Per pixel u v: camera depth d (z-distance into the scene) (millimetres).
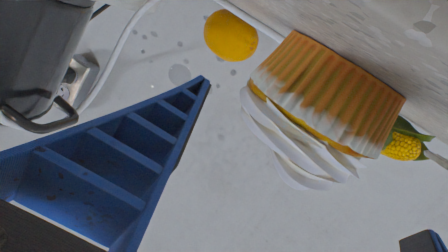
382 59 75
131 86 686
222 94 654
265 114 133
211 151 680
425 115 170
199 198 705
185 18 639
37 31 294
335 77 125
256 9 179
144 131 83
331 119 125
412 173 616
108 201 68
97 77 696
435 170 608
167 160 80
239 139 665
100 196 68
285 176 141
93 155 77
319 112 125
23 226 54
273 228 687
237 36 490
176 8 639
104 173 80
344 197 647
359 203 644
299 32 147
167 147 85
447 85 59
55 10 296
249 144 663
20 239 53
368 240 654
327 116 125
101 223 74
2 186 67
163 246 743
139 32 661
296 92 128
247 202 687
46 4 286
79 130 71
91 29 679
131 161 75
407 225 635
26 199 74
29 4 277
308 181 141
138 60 673
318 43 130
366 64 105
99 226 75
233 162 676
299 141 133
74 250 56
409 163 614
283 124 132
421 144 435
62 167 64
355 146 128
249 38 494
